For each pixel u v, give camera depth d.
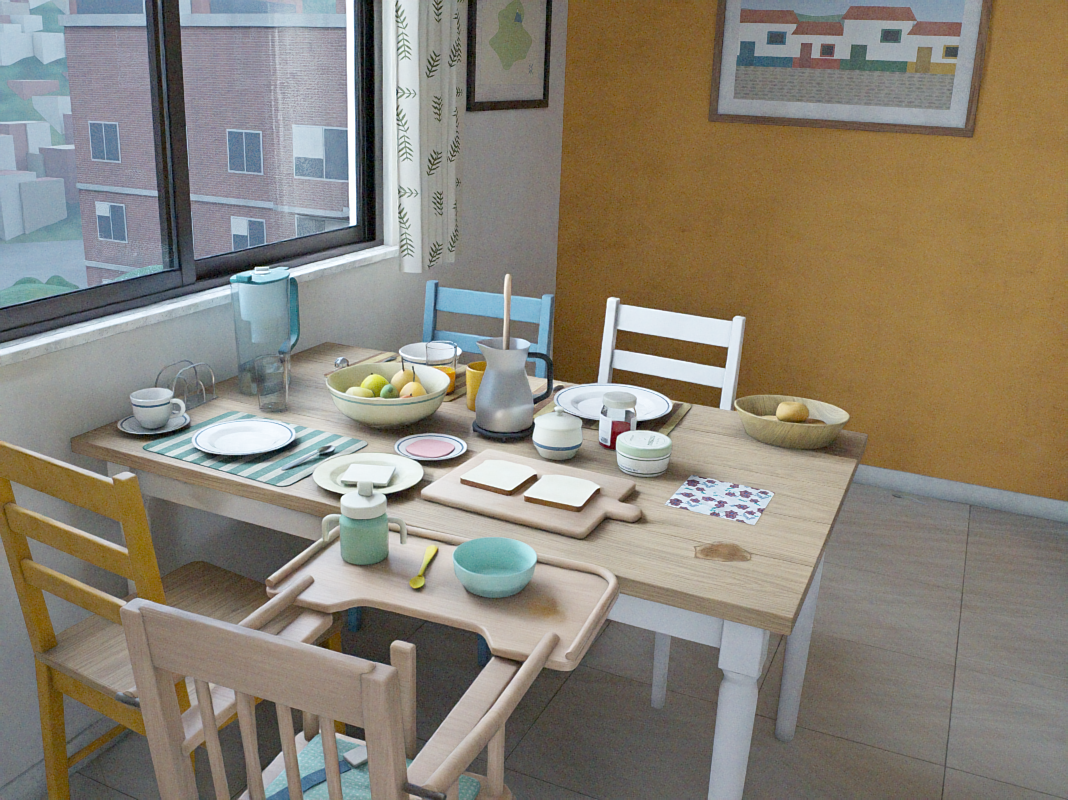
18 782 1.952
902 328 3.580
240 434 1.952
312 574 1.418
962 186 3.368
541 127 3.739
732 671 1.490
